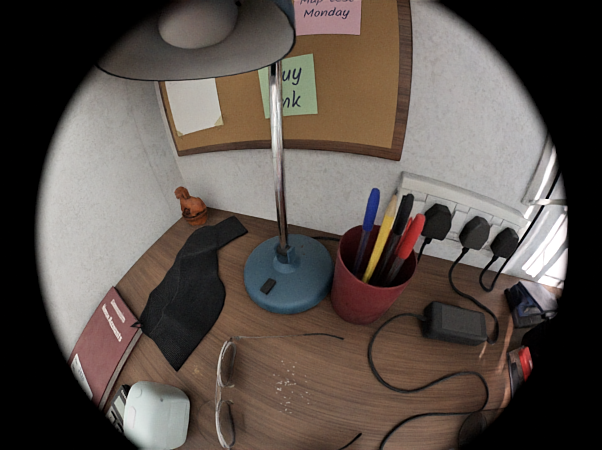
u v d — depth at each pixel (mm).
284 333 184
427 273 225
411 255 148
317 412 114
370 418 101
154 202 319
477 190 151
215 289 228
